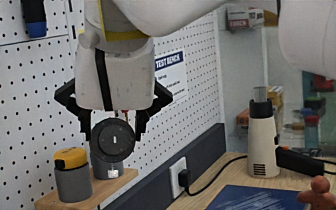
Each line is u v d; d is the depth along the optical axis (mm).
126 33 496
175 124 1244
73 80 587
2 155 705
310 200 944
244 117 1594
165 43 1186
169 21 402
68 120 845
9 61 715
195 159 1293
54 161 734
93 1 478
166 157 1199
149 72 562
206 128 1442
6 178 712
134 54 531
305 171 1235
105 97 577
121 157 655
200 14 436
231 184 1251
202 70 1407
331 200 915
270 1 448
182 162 1196
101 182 823
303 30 322
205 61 1428
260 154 1254
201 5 424
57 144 818
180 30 1265
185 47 1296
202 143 1337
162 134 1178
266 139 1246
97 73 551
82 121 621
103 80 549
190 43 1326
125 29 495
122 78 559
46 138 793
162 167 1145
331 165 1314
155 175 1096
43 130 786
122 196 992
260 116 1240
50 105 801
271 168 1261
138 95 585
